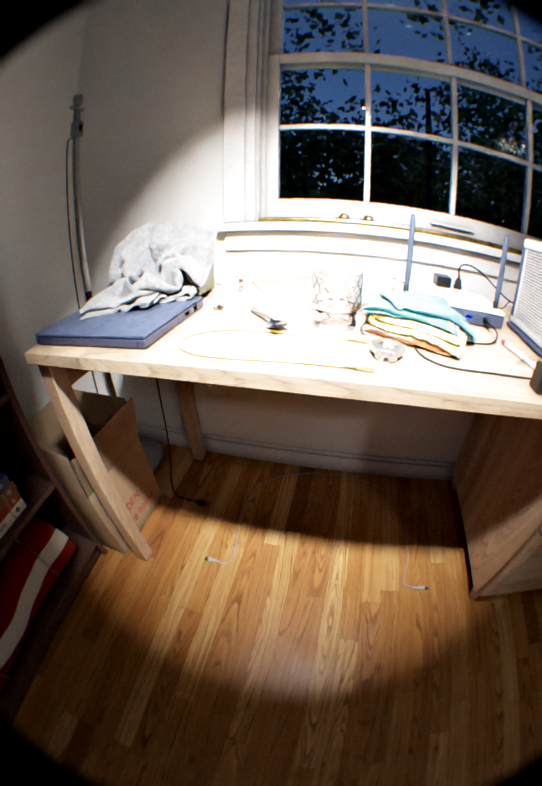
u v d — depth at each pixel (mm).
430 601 760
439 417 1067
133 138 715
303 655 645
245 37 485
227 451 1330
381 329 472
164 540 953
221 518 1057
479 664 542
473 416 1036
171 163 762
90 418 983
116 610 696
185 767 319
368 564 900
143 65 551
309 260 877
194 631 687
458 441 1105
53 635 547
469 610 706
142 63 545
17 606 469
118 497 735
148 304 540
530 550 528
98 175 794
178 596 780
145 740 363
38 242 741
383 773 315
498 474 755
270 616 751
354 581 850
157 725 413
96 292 1053
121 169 780
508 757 252
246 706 504
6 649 362
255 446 1283
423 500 1117
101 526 793
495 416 831
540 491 530
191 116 668
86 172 787
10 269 655
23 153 526
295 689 555
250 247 871
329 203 822
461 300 596
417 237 744
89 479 660
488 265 753
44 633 501
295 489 1186
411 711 465
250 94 610
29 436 576
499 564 619
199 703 496
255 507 1107
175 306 559
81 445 595
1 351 684
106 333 454
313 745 408
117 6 365
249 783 303
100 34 440
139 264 606
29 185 611
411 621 711
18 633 424
